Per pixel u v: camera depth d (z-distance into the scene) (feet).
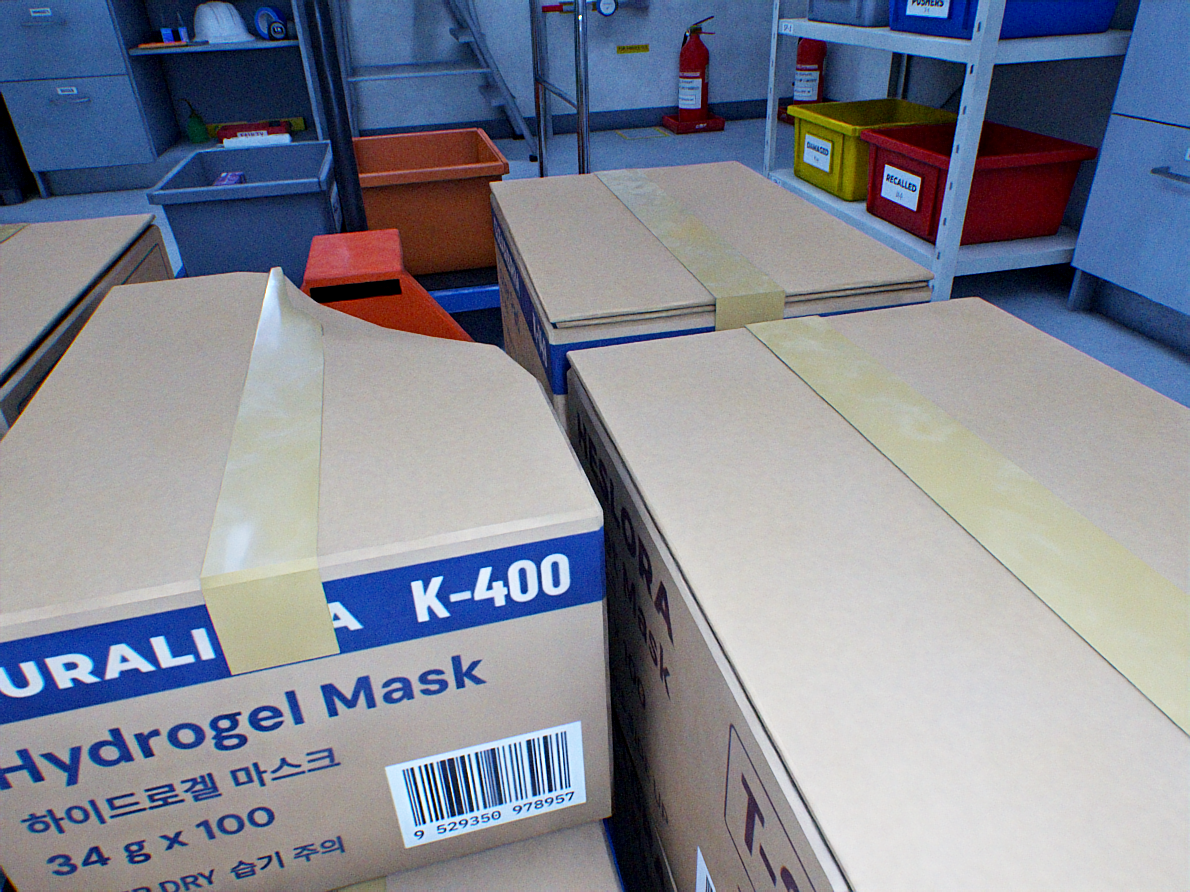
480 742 1.266
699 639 0.973
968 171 5.650
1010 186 6.109
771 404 1.352
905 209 6.614
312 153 6.360
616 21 12.713
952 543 1.021
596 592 1.179
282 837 1.256
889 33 6.274
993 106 7.329
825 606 0.932
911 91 8.460
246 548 1.061
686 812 1.177
